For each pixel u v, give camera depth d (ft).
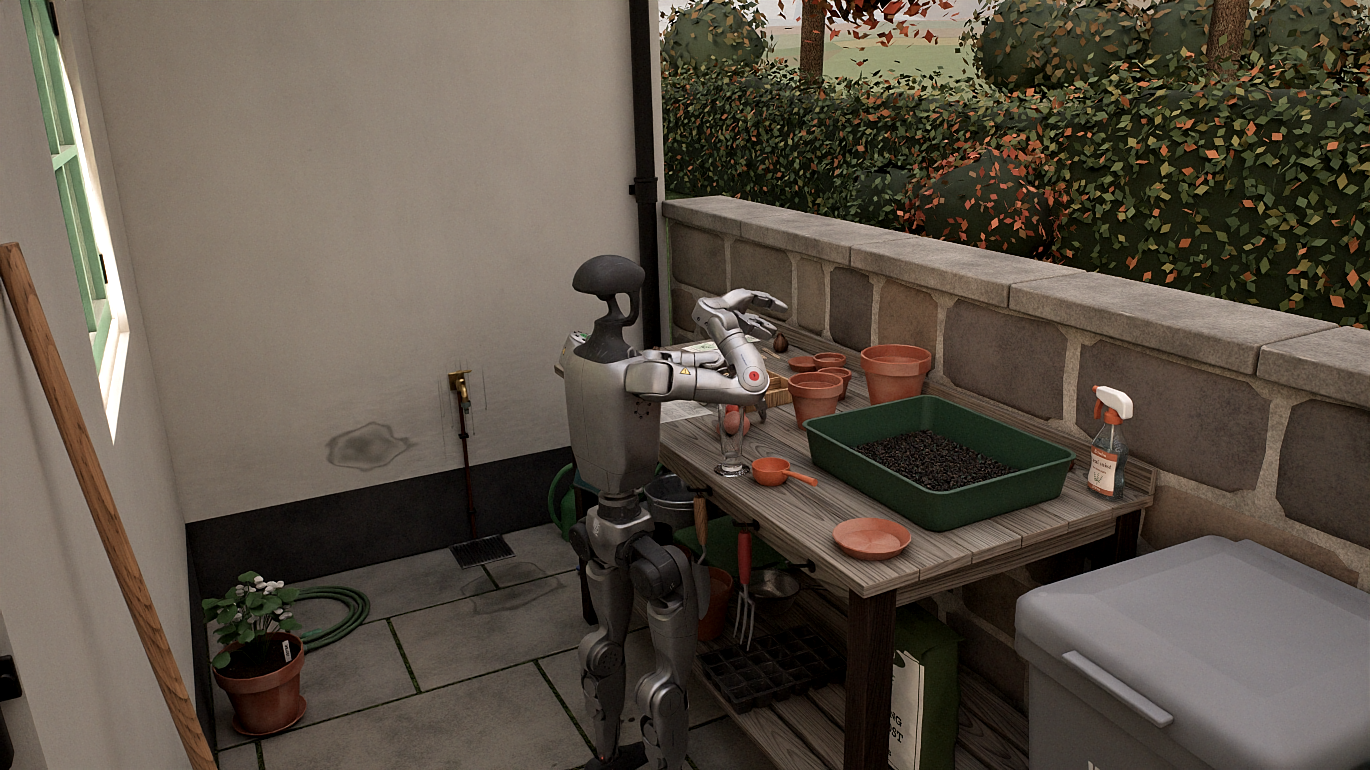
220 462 10.520
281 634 8.967
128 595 3.473
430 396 11.405
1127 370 6.390
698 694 9.033
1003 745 7.137
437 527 11.880
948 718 6.635
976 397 7.765
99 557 4.120
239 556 10.877
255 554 10.954
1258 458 5.676
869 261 8.550
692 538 10.255
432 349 11.267
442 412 11.524
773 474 6.569
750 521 6.663
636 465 6.570
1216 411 5.844
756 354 6.380
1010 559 5.984
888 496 6.192
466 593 10.907
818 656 8.018
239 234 10.008
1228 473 5.844
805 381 7.773
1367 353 5.255
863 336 8.921
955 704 6.614
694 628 6.999
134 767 3.949
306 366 10.670
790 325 10.059
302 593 10.904
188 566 9.714
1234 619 4.667
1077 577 5.174
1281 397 5.495
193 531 10.577
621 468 6.507
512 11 10.660
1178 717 4.154
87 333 5.117
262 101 9.775
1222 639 4.510
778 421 7.825
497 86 10.805
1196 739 4.081
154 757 4.597
